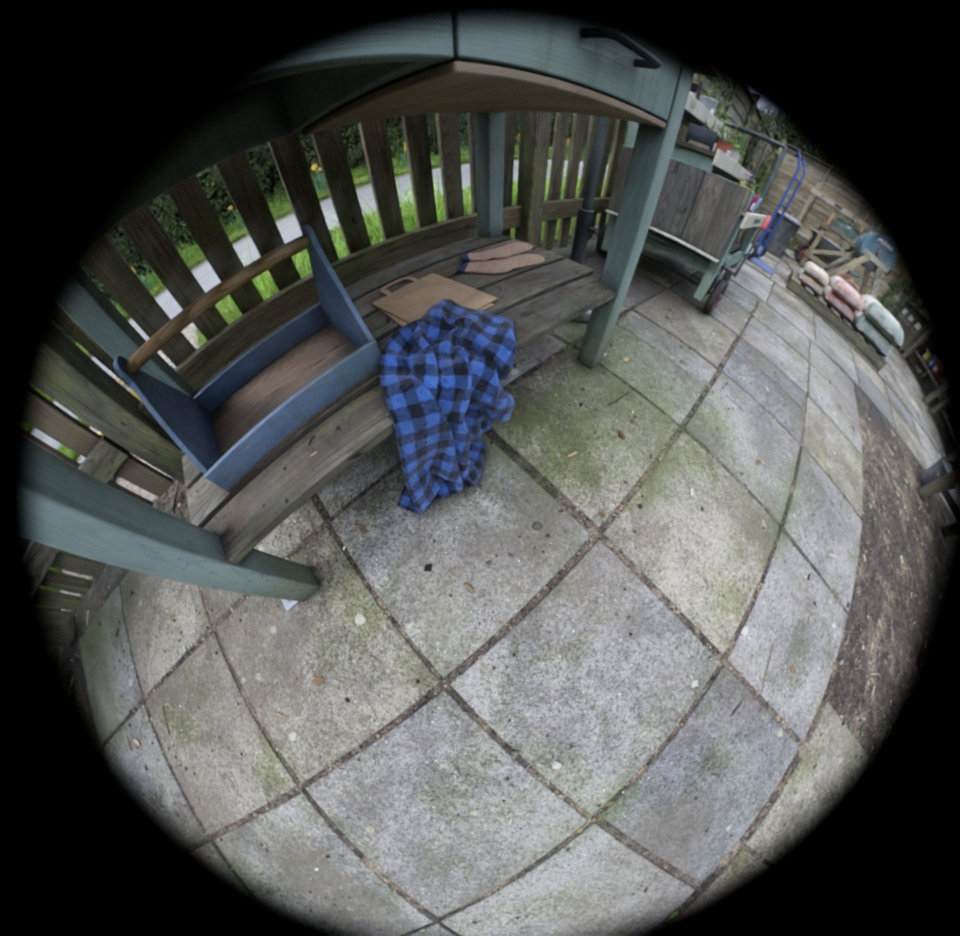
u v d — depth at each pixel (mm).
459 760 402
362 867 268
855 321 1133
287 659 472
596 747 404
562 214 950
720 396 780
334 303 389
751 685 421
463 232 775
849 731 286
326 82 124
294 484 351
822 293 1380
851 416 798
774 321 1101
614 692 451
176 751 319
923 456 716
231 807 285
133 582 504
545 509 619
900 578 449
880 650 365
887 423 815
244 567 334
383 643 501
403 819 336
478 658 494
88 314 170
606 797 352
